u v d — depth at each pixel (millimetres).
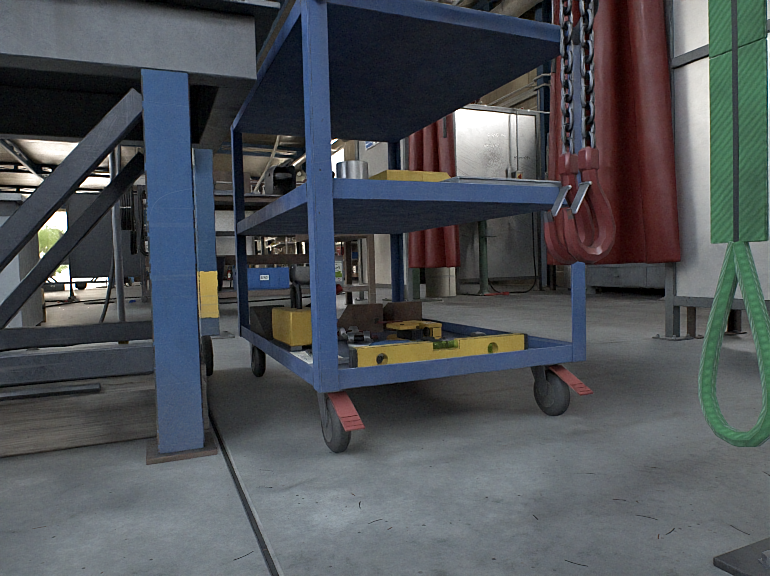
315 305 912
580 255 742
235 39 997
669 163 2152
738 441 566
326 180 907
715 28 574
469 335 1543
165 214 960
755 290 547
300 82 1287
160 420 966
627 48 2391
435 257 4212
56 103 1369
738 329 2372
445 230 4032
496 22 1034
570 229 735
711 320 589
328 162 908
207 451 980
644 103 2192
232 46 996
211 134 1406
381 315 1691
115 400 1065
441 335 1482
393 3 950
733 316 2390
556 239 773
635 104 2247
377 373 958
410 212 1190
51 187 907
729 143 567
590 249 747
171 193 962
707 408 598
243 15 1002
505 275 6288
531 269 6430
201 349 1775
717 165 580
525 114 6315
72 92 1382
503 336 1147
